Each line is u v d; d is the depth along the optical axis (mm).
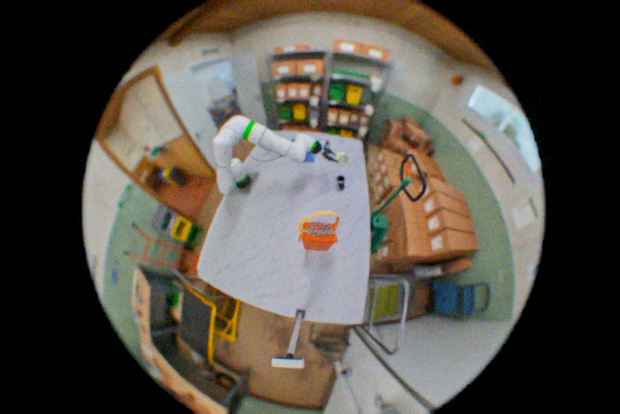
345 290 670
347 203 958
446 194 860
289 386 549
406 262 1384
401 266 1380
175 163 1615
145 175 1300
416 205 1073
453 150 1008
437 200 833
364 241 820
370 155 2187
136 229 425
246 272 698
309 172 1098
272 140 621
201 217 1645
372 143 2417
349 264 748
